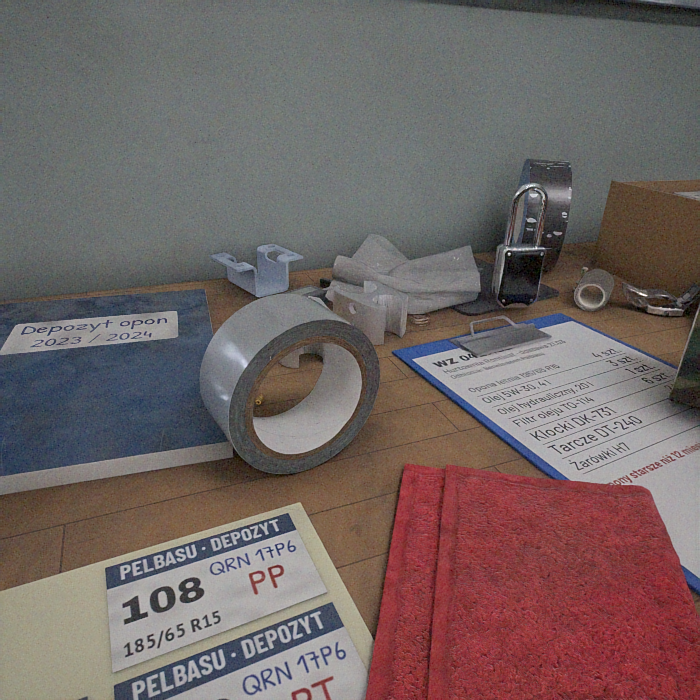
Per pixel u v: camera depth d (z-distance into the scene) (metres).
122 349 0.472
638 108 0.841
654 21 0.785
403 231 0.776
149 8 0.552
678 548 0.299
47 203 0.592
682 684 0.226
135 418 0.378
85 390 0.410
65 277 0.631
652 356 0.513
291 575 0.278
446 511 0.313
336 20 0.624
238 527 0.308
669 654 0.238
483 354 0.502
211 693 0.224
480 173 0.783
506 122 0.764
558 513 0.314
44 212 0.594
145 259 0.656
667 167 0.917
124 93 0.575
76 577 0.275
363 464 0.362
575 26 0.741
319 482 0.345
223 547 0.293
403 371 0.479
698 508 0.329
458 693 0.220
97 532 0.302
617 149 0.859
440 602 0.259
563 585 0.269
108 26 0.546
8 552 0.288
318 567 0.285
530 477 0.342
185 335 0.500
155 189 0.627
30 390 0.407
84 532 0.302
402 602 0.263
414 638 0.246
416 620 0.254
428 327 0.566
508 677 0.227
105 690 0.225
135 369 0.441
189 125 0.612
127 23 0.551
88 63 0.553
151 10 0.554
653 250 0.676
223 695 0.223
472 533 0.299
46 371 0.434
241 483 0.342
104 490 0.333
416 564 0.283
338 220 0.730
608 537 0.298
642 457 0.372
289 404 0.426
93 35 0.544
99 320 0.525
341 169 0.702
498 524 0.305
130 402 0.396
